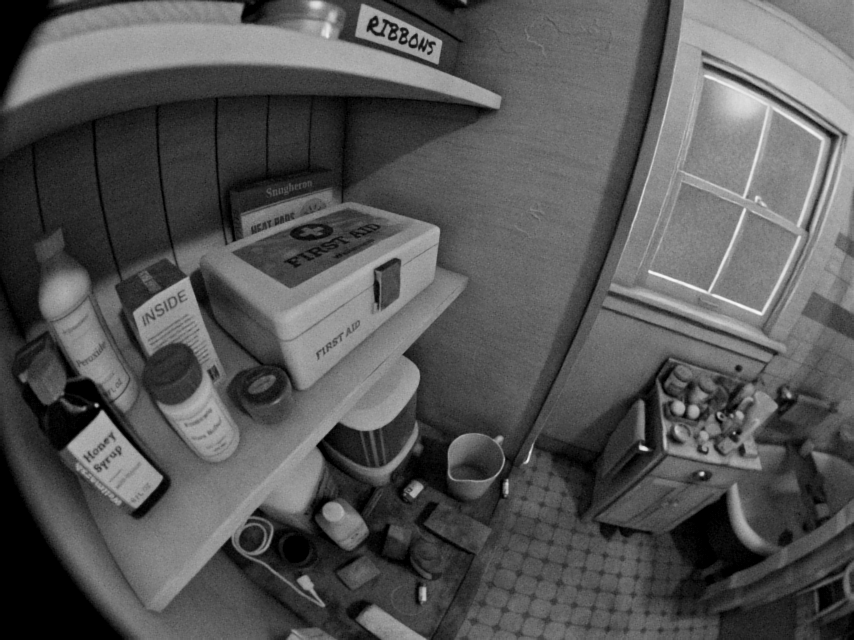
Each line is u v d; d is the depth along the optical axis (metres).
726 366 1.045
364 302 0.300
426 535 0.468
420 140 0.434
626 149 0.342
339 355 0.281
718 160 0.865
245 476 0.154
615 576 0.915
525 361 0.527
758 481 1.064
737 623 0.443
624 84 0.308
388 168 0.472
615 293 1.105
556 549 1.068
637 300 1.083
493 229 0.451
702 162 0.894
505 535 1.126
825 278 0.726
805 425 0.867
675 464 0.839
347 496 0.503
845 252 0.649
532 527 1.175
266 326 0.211
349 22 0.171
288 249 0.291
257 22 0.095
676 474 0.856
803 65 0.497
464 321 0.539
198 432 0.134
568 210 0.401
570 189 0.389
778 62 0.538
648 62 0.285
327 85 0.210
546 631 0.676
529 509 1.267
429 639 0.266
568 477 1.459
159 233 0.222
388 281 0.314
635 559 0.989
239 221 0.309
